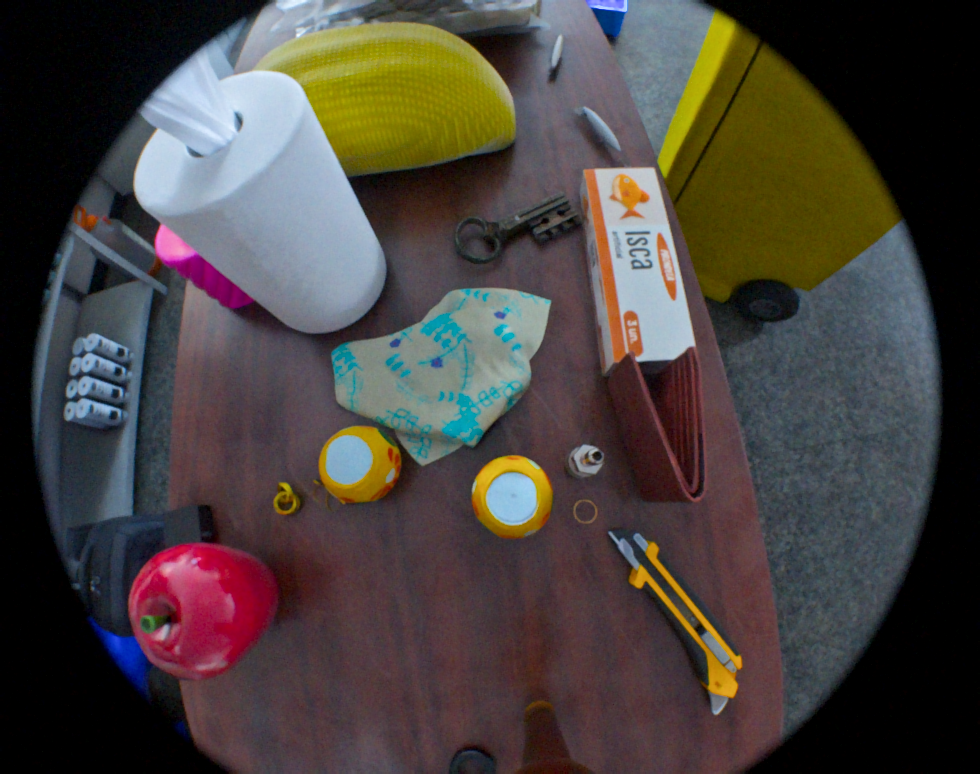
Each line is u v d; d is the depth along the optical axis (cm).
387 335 38.1
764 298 117.9
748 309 126.3
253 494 35.1
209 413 37.2
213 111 20.4
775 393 125.0
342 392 34.7
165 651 21.8
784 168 80.1
